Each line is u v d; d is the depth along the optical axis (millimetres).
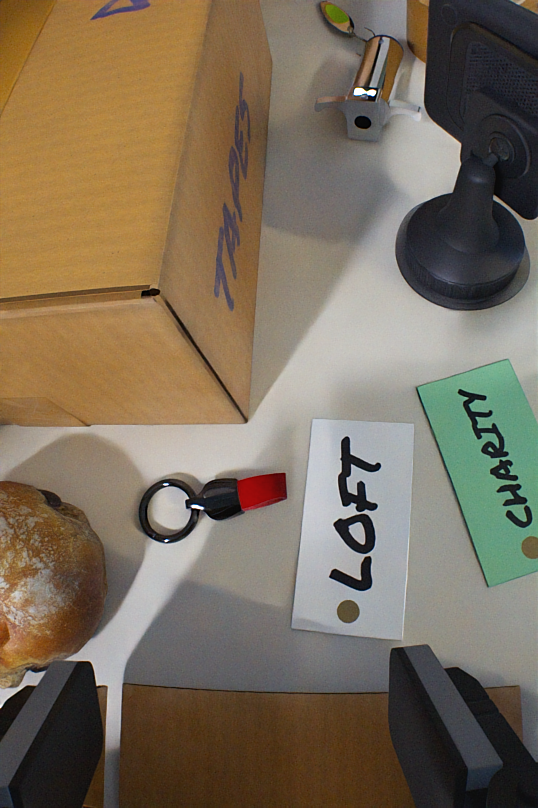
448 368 273
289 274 312
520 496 242
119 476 286
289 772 214
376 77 319
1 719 80
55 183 189
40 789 66
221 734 225
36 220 183
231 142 249
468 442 256
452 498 250
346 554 248
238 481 266
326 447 269
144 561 267
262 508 266
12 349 203
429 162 324
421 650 93
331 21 389
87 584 237
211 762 221
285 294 308
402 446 262
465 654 223
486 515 242
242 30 277
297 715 223
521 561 231
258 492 260
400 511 251
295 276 311
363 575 243
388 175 326
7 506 240
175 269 175
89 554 245
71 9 242
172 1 224
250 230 291
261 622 246
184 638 249
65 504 276
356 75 328
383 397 274
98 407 266
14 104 217
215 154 223
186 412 266
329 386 282
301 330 297
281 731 222
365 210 319
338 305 299
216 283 224
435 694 79
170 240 172
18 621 219
